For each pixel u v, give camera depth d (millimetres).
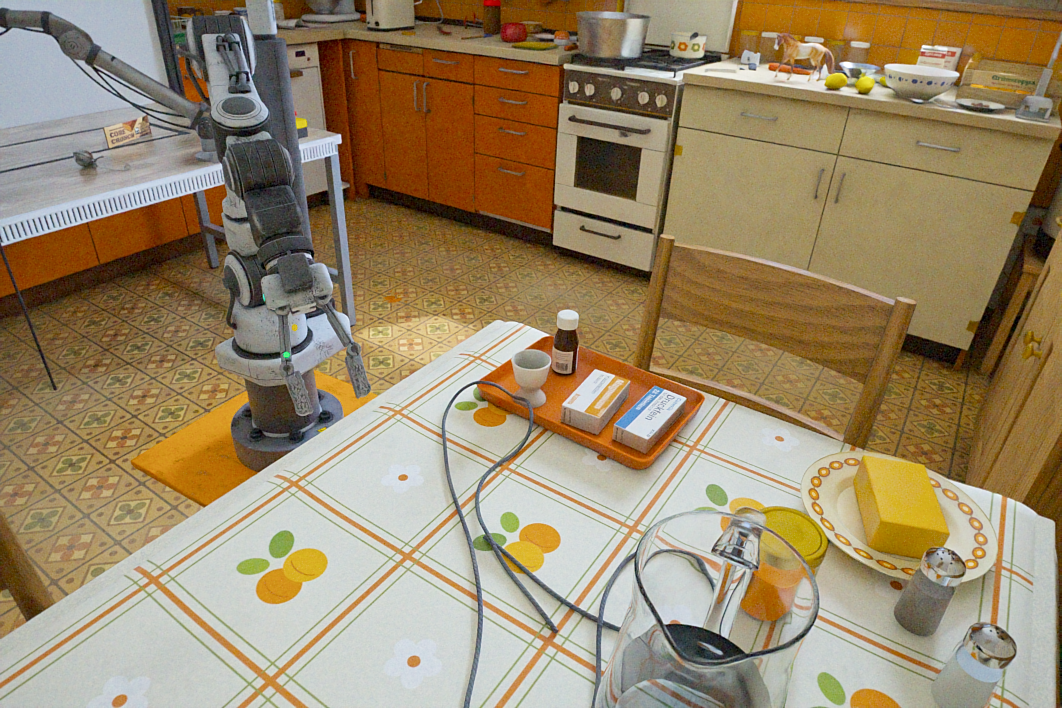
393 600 599
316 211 3589
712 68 2496
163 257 2971
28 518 1651
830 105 2263
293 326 941
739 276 1028
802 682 542
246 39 729
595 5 3152
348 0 3667
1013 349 1788
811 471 741
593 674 544
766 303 1018
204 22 714
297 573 620
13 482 1757
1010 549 666
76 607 577
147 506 1705
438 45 3024
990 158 2068
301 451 769
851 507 710
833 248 2455
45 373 2199
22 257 2446
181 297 2694
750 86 2358
